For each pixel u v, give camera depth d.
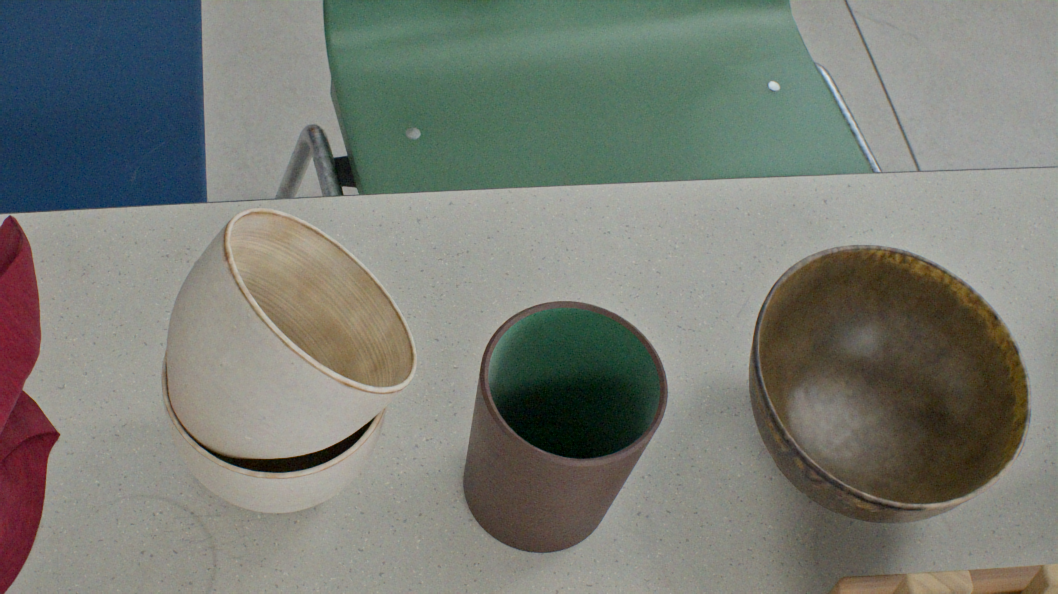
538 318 0.529
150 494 0.561
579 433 0.587
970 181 0.706
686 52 1.147
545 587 0.557
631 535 0.573
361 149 1.052
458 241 0.649
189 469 0.529
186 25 0.841
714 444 0.602
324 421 0.477
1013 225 0.692
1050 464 0.612
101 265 0.621
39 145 0.887
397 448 0.586
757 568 0.570
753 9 1.173
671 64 1.139
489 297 0.633
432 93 1.092
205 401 0.478
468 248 0.647
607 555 0.567
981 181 0.707
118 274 0.619
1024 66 1.841
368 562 0.555
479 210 0.660
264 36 1.711
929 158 1.718
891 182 0.699
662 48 1.145
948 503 0.521
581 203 0.669
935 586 0.496
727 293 0.648
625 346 0.532
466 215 0.658
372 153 1.052
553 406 0.581
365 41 1.096
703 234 0.666
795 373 0.602
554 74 1.117
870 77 1.788
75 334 0.599
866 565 0.575
